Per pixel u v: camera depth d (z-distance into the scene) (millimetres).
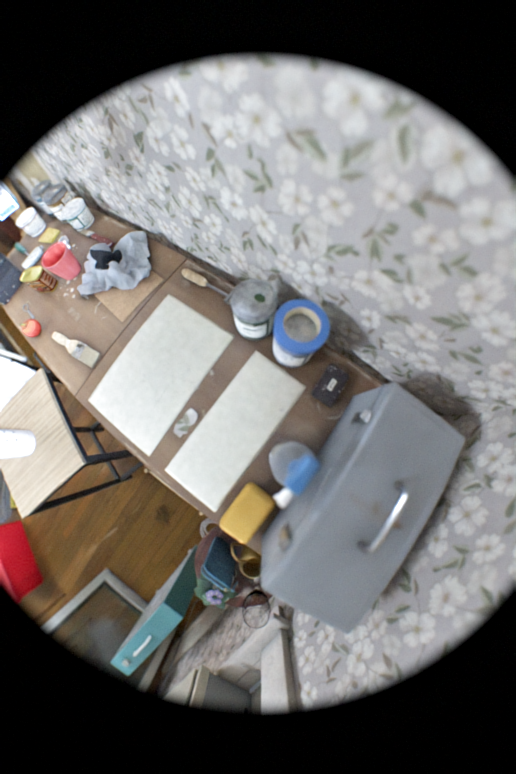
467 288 249
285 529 377
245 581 636
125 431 541
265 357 580
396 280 323
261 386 564
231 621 802
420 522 323
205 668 458
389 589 355
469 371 362
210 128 260
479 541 264
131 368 575
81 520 1198
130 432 540
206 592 533
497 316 244
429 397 526
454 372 394
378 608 341
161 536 1193
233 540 665
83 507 1216
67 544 1158
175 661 870
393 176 199
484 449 363
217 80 186
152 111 263
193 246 630
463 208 177
